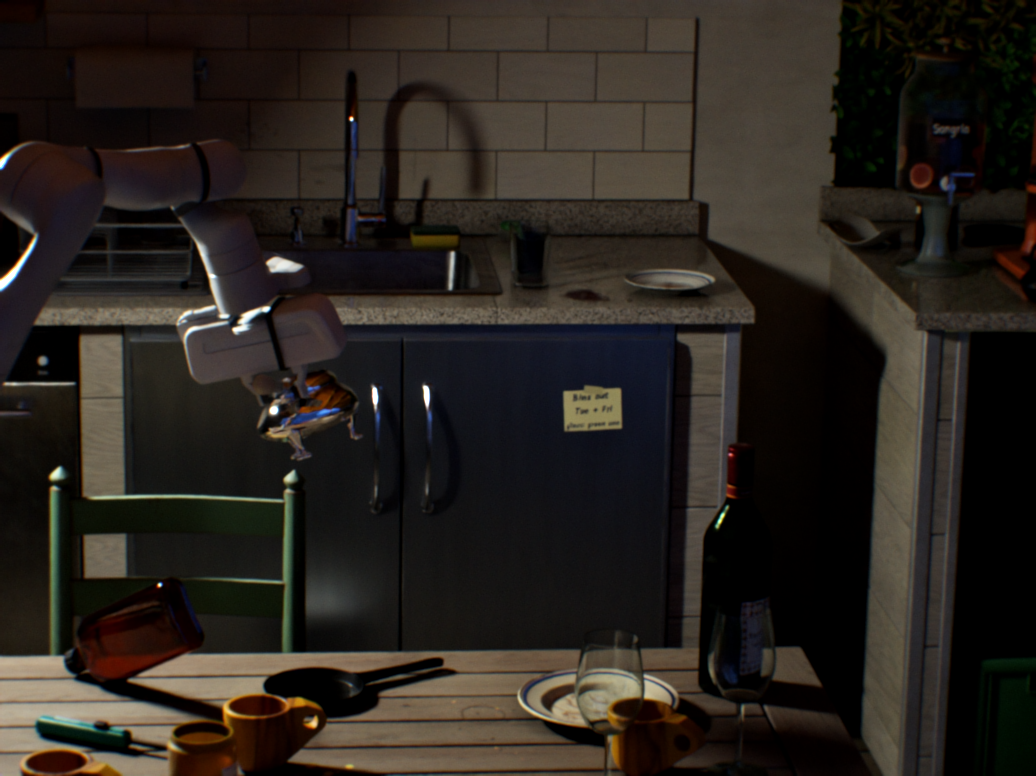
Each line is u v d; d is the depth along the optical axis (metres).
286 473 4.843
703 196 5.483
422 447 4.853
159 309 4.741
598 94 5.404
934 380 4.739
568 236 5.449
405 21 5.334
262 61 5.329
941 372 4.739
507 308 4.796
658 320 4.825
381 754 3.154
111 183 3.012
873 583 5.146
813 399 5.610
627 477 4.901
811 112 5.460
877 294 5.099
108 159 3.008
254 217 5.392
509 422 4.856
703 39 5.404
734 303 4.867
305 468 4.844
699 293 4.945
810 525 5.678
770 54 5.423
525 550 4.918
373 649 4.940
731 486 3.312
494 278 5.019
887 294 4.885
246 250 3.203
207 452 4.820
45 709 3.274
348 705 3.296
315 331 3.232
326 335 3.227
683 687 3.388
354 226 5.289
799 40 5.422
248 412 4.809
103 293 4.831
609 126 5.422
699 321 4.832
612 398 4.861
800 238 5.523
